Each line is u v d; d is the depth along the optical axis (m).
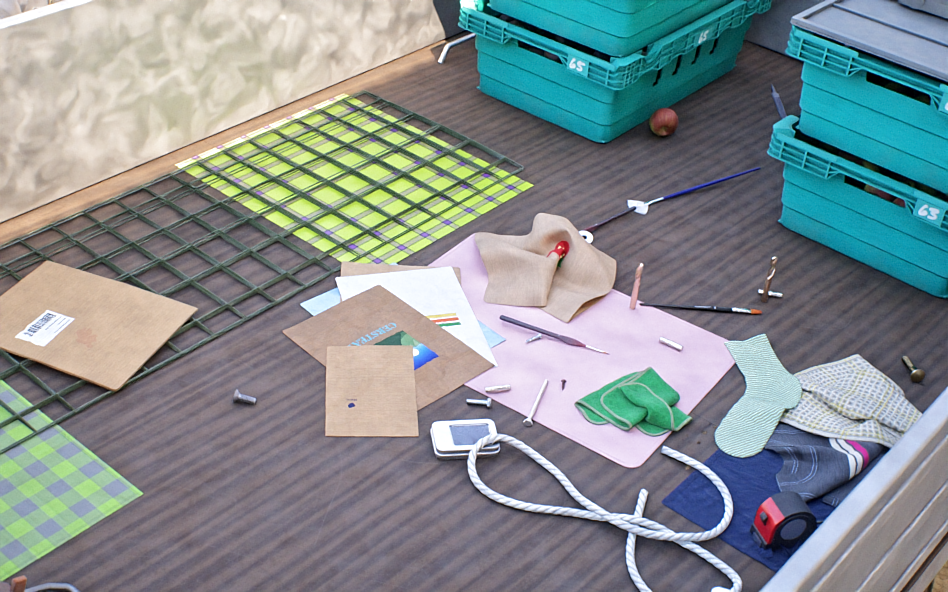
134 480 1.705
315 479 1.729
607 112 2.505
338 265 2.147
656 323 2.069
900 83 2.169
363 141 2.497
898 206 2.151
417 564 1.617
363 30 2.676
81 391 1.844
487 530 1.673
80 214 2.214
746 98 2.766
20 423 1.780
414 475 1.748
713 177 2.475
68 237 2.154
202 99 2.409
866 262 2.250
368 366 1.925
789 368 1.998
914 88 2.021
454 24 2.905
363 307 2.044
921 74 2.220
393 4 2.714
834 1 2.193
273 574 1.588
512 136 2.557
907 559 1.561
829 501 1.751
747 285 2.179
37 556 1.586
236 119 2.501
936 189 2.104
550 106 2.593
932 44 2.087
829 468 1.786
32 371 1.873
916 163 2.108
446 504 1.707
